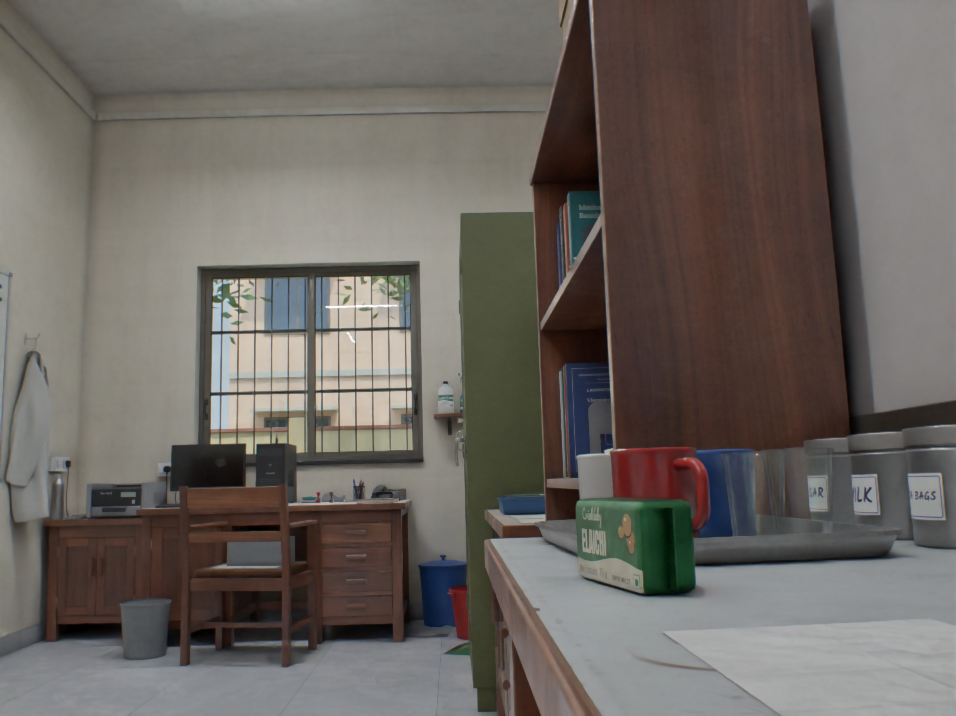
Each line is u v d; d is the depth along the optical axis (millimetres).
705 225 1142
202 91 5731
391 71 5544
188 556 4115
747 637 351
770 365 1117
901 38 1016
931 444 710
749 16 1189
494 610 2707
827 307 1130
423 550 5340
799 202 1151
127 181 5637
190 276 5555
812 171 1158
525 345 3304
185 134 5696
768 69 1178
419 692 3432
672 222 1141
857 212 1145
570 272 1493
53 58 5096
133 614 4210
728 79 1174
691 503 737
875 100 1085
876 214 1094
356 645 4473
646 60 1175
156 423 5410
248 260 5581
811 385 1114
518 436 3252
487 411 3263
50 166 5046
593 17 1182
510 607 551
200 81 5586
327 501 5245
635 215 1141
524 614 448
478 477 3226
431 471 5413
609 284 1127
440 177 5698
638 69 1172
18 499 4483
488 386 3277
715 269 1134
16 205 4630
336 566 4589
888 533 641
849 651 316
